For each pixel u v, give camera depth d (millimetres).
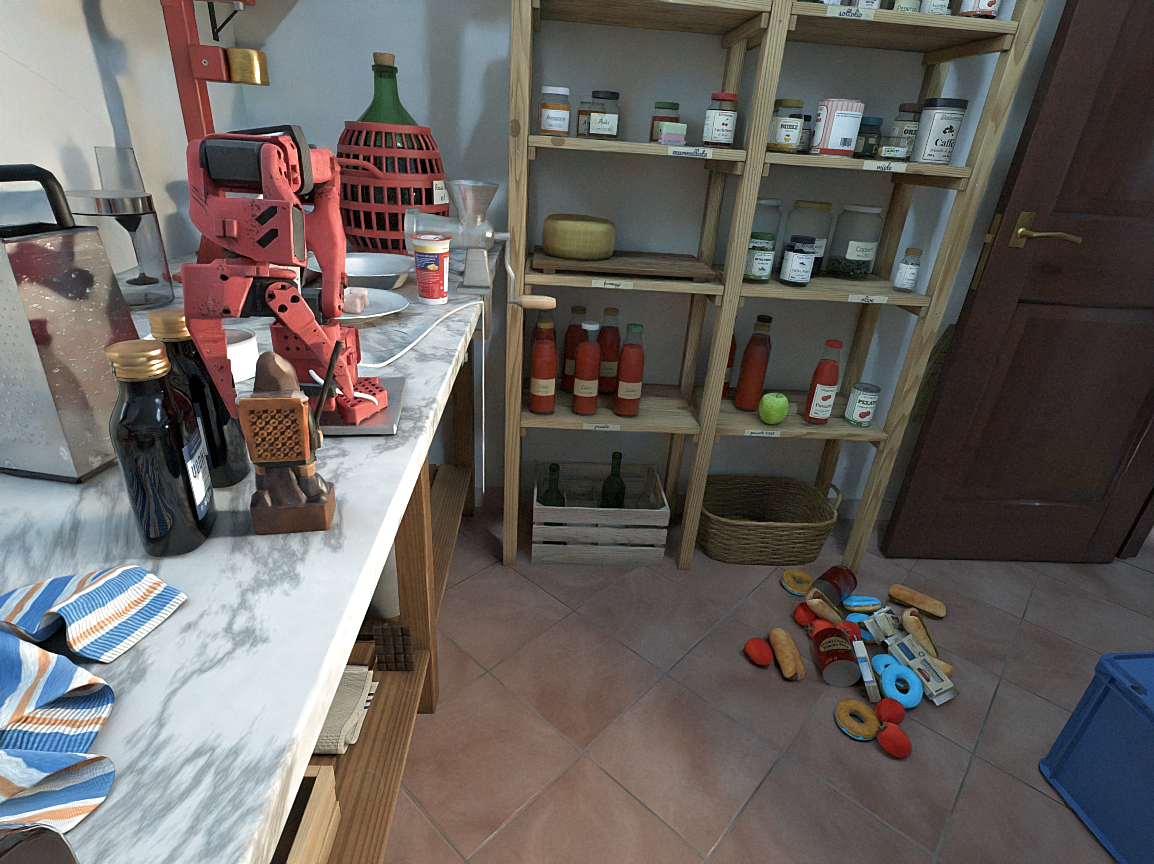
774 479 2087
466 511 2044
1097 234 1566
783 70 1588
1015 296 1628
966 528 1956
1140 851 1120
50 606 366
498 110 1598
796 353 1930
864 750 1339
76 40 1001
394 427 597
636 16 1394
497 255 1562
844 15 1264
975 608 1799
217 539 438
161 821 261
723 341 1556
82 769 274
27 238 439
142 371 376
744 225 1434
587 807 1183
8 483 484
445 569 1503
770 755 1312
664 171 1681
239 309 388
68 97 989
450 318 1000
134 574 380
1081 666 1614
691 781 1246
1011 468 1869
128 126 1133
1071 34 1369
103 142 1071
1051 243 1571
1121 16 1358
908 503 1902
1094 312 1668
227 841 256
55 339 464
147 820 261
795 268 1526
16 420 476
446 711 1358
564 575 1811
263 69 1029
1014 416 1790
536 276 1467
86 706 304
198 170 381
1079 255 1588
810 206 1606
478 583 1753
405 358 811
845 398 1940
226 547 430
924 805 1233
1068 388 1759
